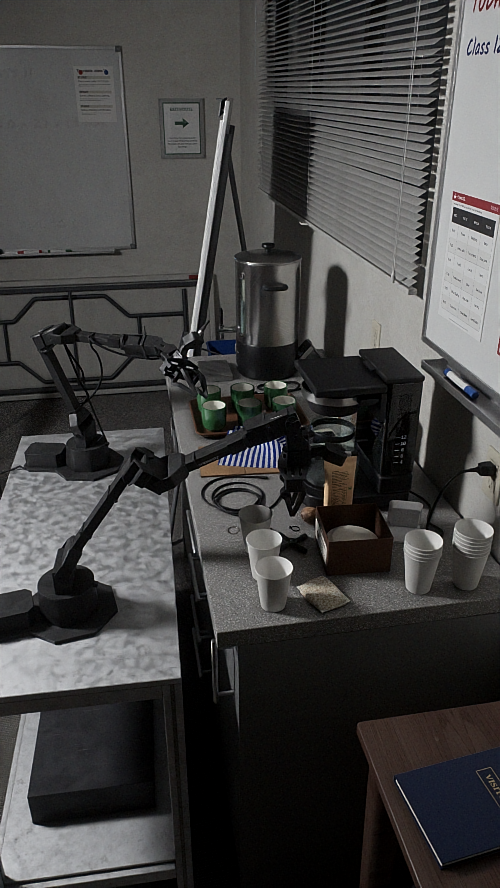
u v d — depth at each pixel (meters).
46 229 4.211
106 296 4.400
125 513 1.947
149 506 1.979
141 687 1.406
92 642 1.494
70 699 1.391
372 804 1.276
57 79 3.876
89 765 1.805
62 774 1.781
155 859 1.688
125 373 4.596
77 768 1.797
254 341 2.353
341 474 1.543
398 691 1.456
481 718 1.258
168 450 3.909
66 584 1.500
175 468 1.417
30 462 2.158
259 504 1.685
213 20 3.896
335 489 1.554
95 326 4.470
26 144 3.991
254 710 1.405
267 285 2.258
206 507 1.685
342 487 1.557
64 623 1.520
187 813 1.591
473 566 1.369
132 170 4.163
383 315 2.078
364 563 1.444
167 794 1.842
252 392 2.141
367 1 1.919
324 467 1.536
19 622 1.506
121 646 1.483
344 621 1.342
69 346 4.479
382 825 1.276
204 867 1.820
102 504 1.448
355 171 2.125
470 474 1.611
